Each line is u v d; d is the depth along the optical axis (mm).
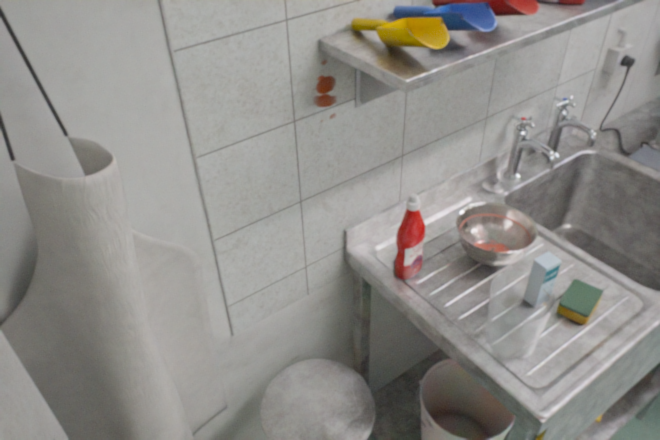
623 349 1095
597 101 1779
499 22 1035
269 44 959
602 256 1708
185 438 1124
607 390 1208
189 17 852
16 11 716
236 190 1081
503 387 1043
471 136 1459
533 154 1670
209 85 931
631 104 1939
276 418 1288
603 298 1213
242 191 1092
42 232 803
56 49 767
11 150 736
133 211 971
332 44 988
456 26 942
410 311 1223
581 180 1728
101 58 808
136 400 976
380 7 1061
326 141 1157
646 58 1828
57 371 1000
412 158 1358
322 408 1303
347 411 1293
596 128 1873
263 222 1169
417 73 874
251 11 908
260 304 1299
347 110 1148
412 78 861
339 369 1387
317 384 1355
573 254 1323
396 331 1768
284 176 1137
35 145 816
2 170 806
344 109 1141
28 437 660
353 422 1271
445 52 935
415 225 1195
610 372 1103
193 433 1363
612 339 1118
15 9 715
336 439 1240
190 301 1156
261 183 1110
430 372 1609
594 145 1692
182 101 915
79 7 757
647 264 1658
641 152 1699
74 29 768
